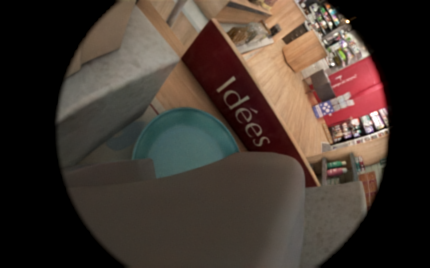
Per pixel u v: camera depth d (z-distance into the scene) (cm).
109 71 6.3
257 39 120.2
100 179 5.7
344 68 426.8
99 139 10.9
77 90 5.2
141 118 16.4
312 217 11.9
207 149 20.7
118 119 10.7
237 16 100.7
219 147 22.2
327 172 149.1
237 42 91.1
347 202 10.9
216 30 18.2
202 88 24.7
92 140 9.7
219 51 19.6
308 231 11.0
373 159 133.7
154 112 17.7
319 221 11.2
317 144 343.9
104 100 6.5
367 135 375.9
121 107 9.1
